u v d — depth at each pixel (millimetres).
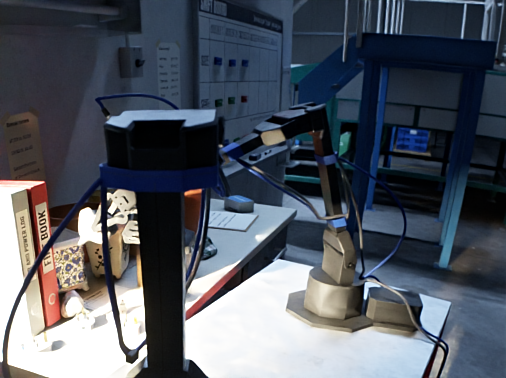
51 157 1456
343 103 4941
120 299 1212
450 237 3561
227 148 863
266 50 2713
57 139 1455
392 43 3061
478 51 2764
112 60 1563
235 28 2267
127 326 1051
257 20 2488
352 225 3985
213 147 390
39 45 1272
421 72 4327
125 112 439
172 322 499
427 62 2996
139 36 1651
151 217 428
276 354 913
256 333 985
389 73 4510
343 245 932
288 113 835
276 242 1783
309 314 1024
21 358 1014
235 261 1401
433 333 947
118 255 1274
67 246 1172
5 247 978
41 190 974
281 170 3631
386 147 6359
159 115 418
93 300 1217
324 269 1036
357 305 992
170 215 422
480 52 2759
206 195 588
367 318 997
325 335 963
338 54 3333
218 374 868
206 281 1285
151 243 445
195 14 1907
